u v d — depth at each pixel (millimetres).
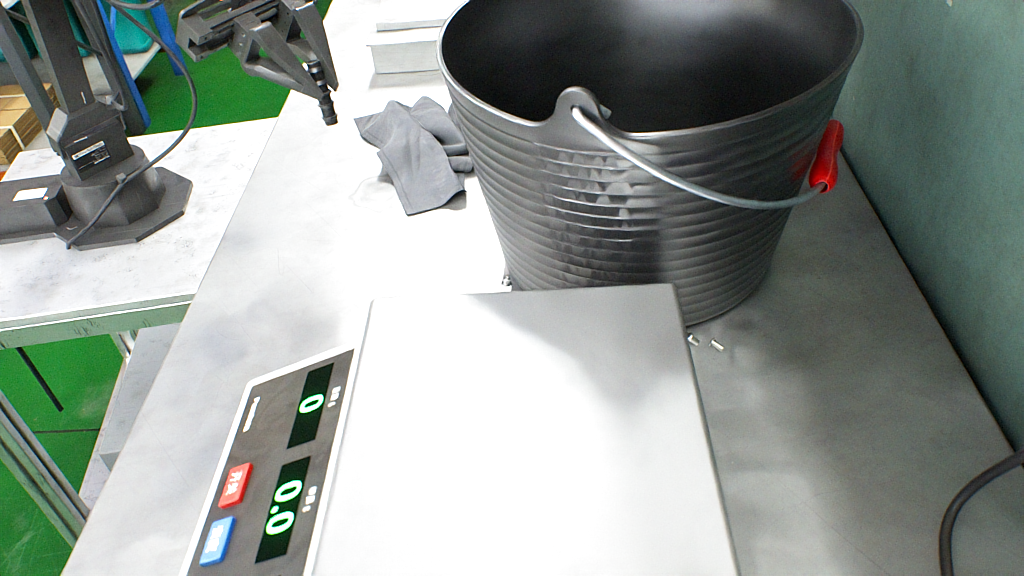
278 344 726
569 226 605
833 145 649
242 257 831
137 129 2784
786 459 585
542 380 510
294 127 1035
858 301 703
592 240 607
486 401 501
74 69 1095
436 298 580
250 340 733
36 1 1001
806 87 692
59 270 1163
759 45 743
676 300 557
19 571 1518
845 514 548
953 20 651
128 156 1231
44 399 1857
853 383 634
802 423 609
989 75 602
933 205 699
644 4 787
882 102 794
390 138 960
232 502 530
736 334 685
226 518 519
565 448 468
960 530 533
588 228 598
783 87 727
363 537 435
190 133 1447
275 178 944
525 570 412
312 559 463
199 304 779
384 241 831
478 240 818
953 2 650
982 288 627
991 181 606
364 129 1007
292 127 1036
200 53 700
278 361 709
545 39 785
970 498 550
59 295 1118
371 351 544
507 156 589
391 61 1119
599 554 415
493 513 439
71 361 1947
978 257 630
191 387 694
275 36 705
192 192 1294
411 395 510
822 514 550
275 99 2923
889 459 578
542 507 439
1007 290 593
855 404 618
